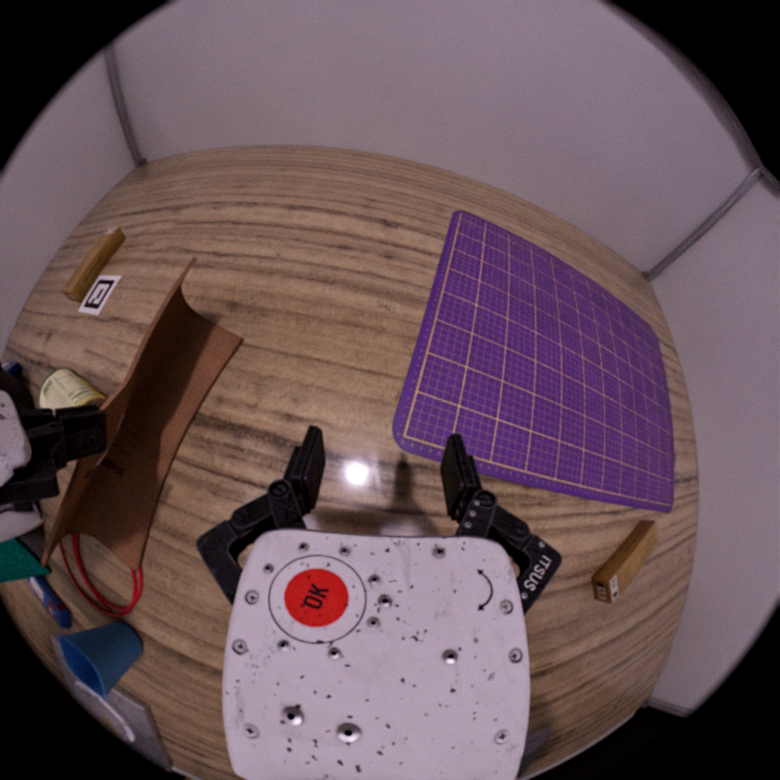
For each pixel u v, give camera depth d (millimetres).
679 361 465
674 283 471
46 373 186
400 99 341
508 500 263
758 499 151
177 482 207
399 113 373
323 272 321
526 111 308
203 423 234
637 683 151
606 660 187
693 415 401
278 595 63
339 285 318
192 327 257
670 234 407
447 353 308
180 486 207
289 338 282
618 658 186
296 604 61
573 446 299
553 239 473
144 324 252
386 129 413
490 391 301
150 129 297
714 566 202
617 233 499
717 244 284
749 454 208
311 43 208
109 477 176
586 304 408
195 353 251
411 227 383
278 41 189
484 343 323
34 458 54
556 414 309
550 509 267
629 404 349
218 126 364
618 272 513
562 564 245
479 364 311
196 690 114
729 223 218
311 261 325
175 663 124
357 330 300
